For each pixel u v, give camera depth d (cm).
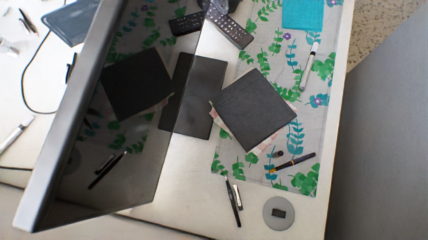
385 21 151.9
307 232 57.8
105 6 23.6
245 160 61.9
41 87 67.9
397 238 49.0
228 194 59.5
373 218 58.2
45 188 19.8
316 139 62.7
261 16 71.3
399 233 48.8
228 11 67.0
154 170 46.0
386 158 58.4
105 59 23.2
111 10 23.5
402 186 51.0
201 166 61.9
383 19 152.2
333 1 71.9
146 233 50.6
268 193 60.0
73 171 22.1
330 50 68.3
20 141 64.5
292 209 58.8
